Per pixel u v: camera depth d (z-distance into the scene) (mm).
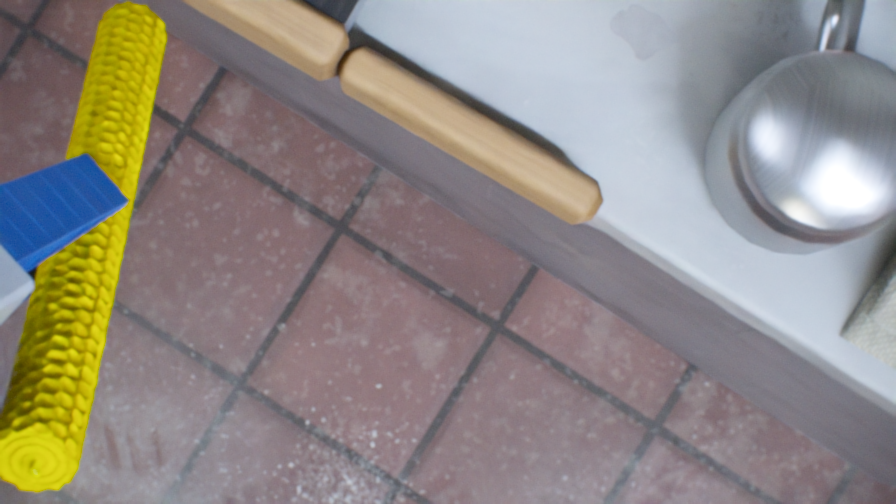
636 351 1823
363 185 1830
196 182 1830
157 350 1822
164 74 1835
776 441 1819
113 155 627
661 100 920
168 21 1574
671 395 1821
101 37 682
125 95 651
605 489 1817
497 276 1826
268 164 1831
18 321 1823
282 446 1818
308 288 1825
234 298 1824
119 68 663
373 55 892
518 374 1822
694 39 921
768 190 818
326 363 1822
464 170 1302
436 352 1822
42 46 1836
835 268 916
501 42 921
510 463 1818
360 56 887
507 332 1824
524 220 1372
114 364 1821
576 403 1820
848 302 915
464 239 1828
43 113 1832
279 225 1828
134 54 670
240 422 1819
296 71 1350
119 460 1817
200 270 1826
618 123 919
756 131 818
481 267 1827
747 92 843
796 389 1348
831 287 915
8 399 546
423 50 920
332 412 1819
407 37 921
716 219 917
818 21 922
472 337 1823
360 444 1818
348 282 1825
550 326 1824
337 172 1831
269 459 1817
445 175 1406
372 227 1828
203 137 1832
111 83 654
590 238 1236
